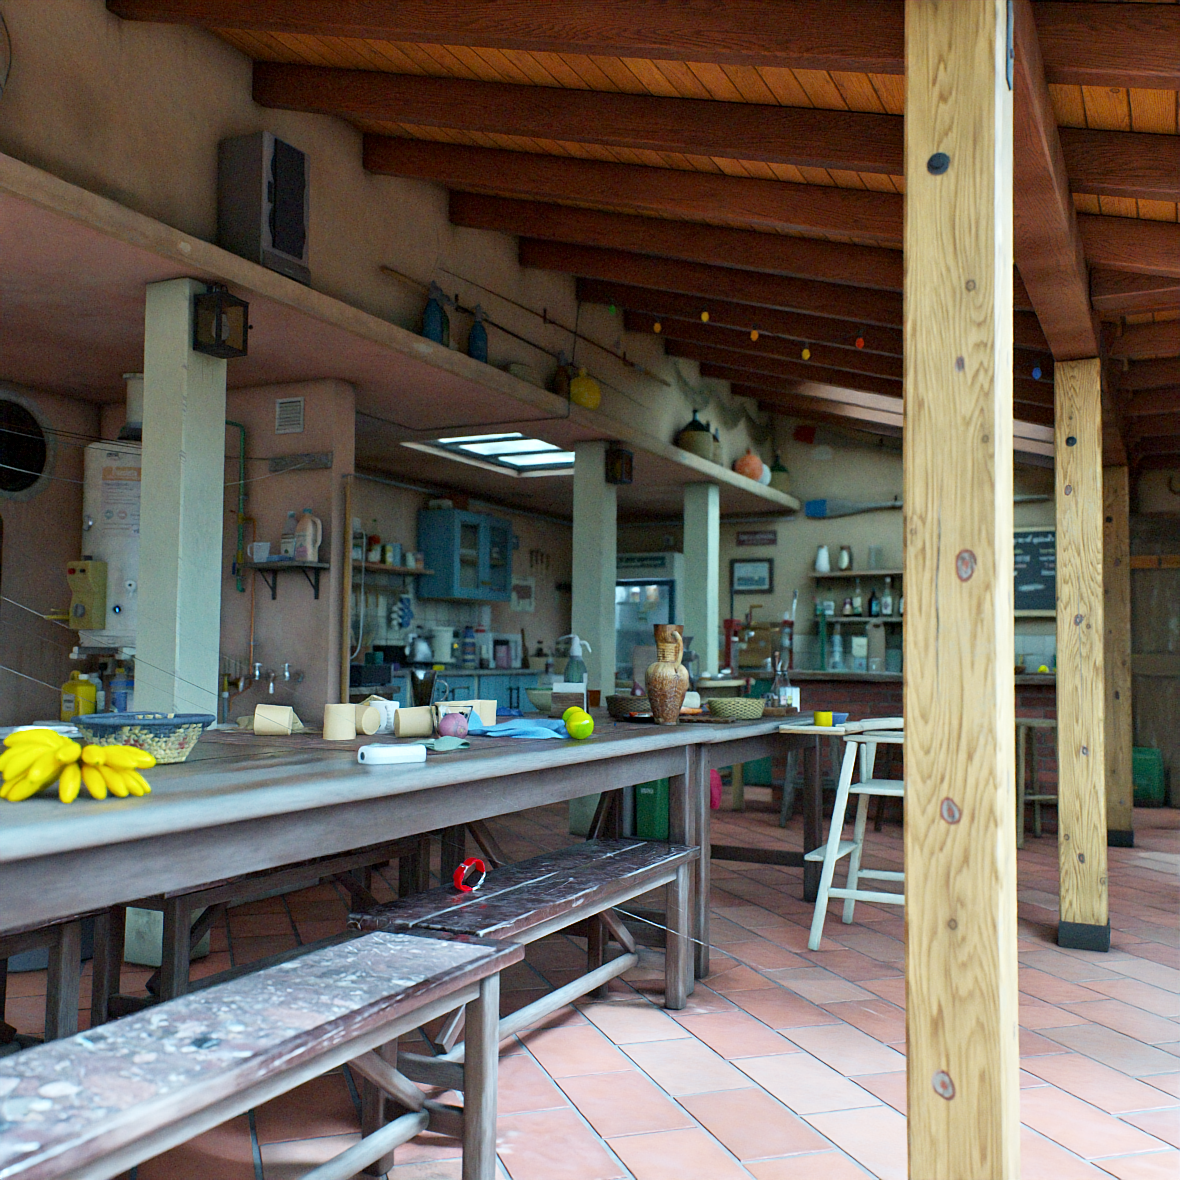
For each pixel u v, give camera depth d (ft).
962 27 6.197
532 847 20.190
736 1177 7.541
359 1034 5.993
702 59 9.431
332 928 14.138
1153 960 13.209
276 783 6.365
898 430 29.644
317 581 17.140
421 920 8.135
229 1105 5.313
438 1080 8.113
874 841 21.380
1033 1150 8.048
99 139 12.183
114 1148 4.748
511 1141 8.043
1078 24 8.023
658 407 25.275
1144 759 27.150
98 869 5.262
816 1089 9.079
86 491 16.749
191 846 5.753
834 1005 11.270
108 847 5.311
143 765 5.807
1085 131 9.975
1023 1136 8.277
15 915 4.892
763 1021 10.735
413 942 7.439
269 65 14.098
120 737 7.155
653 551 33.936
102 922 9.697
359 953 7.157
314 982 6.525
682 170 13.974
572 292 21.697
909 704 6.132
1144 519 28.295
